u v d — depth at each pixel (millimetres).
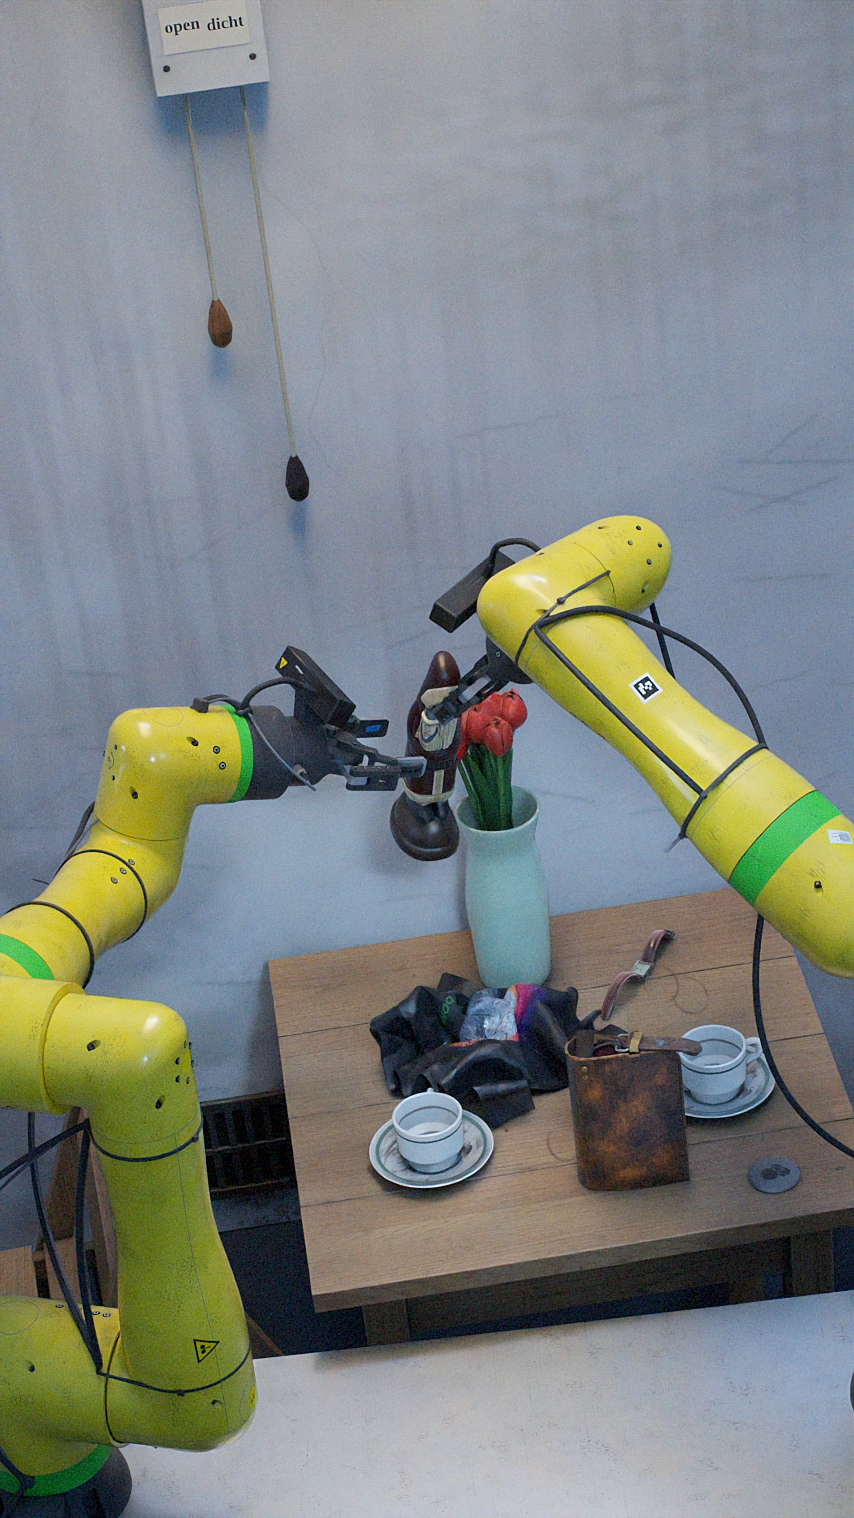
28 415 3468
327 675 3339
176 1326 2990
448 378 3507
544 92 3340
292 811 3788
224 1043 3961
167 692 3678
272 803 3778
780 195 3437
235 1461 3276
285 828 3800
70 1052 2857
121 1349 3077
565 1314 4278
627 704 3016
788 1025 3654
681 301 3491
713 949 3793
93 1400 3067
